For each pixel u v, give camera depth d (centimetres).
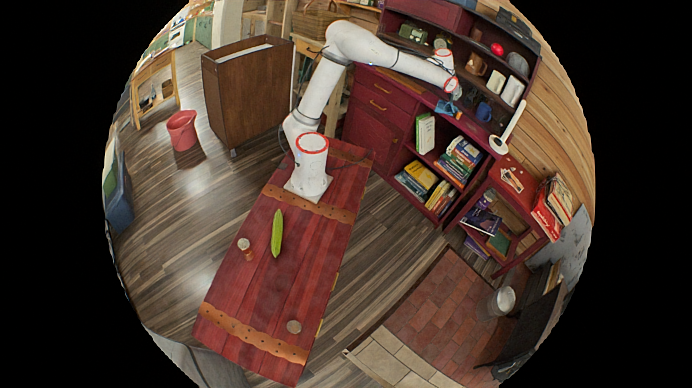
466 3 79.5
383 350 103.5
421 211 166.9
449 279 136.1
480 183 160.6
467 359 99.4
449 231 161.4
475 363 96.6
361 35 58.6
